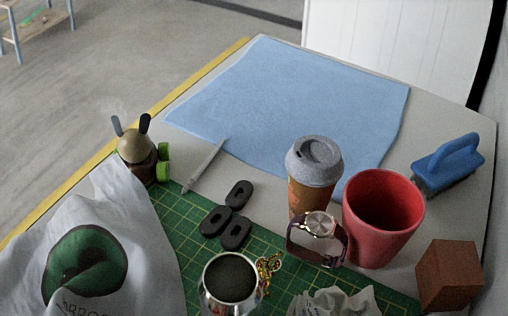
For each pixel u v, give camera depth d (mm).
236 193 613
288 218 589
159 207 592
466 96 1160
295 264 528
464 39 1065
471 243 475
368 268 522
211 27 2952
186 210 590
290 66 887
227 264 426
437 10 1066
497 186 620
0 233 1553
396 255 543
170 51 2680
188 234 559
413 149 706
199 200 604
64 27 3004
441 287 431
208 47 2725
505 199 532
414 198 506
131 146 574
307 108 777
